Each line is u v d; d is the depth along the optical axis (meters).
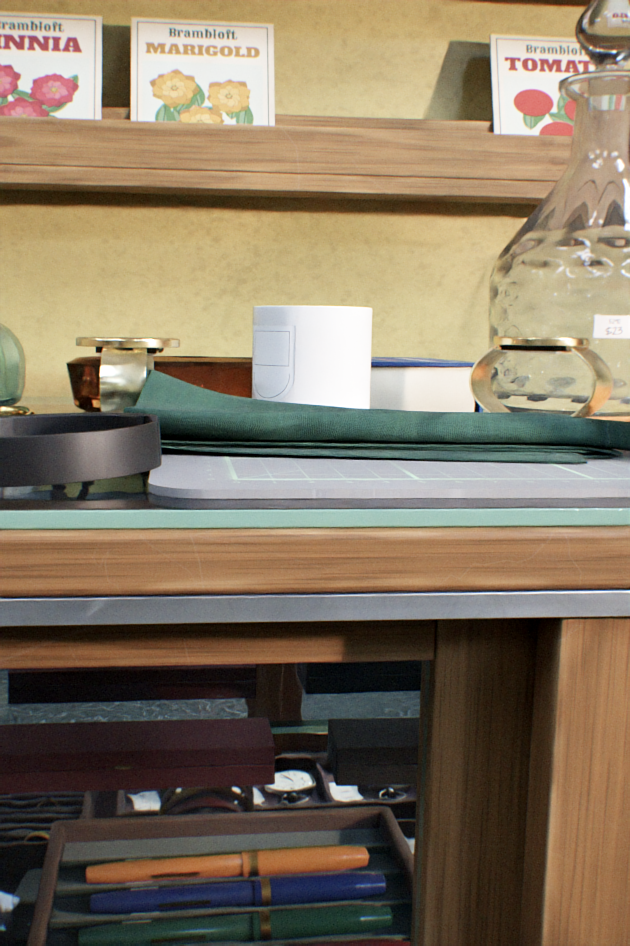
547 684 0.295
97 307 0.710
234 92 0.662
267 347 0.493
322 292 0.725
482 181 0.663
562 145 0.665
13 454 0.289
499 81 0.683
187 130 0.639
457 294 0.736
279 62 0.697
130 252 0.707
